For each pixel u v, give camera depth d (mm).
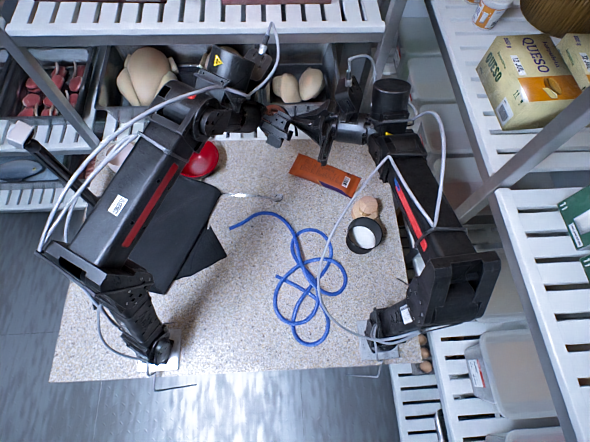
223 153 1004
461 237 433
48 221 369
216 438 1374
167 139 418
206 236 894
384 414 1431
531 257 576
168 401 1420
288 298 842
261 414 1414
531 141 543
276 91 1216
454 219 451
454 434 836
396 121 555
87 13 771
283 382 1465
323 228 920
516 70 638
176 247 868
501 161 652
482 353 773
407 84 561
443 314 440
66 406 1399
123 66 1240
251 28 774
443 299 425
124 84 1114
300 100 1220
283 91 1178
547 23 776
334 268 877
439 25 818
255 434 1385
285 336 807
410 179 497
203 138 457
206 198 918
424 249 456
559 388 516
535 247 584
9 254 1642
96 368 765
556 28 773
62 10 772
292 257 885
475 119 692
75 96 1183
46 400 1405
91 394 1420
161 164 413
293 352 793
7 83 1135
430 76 1181
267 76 513
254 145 1019
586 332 530
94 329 797
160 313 817
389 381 1482
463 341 924
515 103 640
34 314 1537
